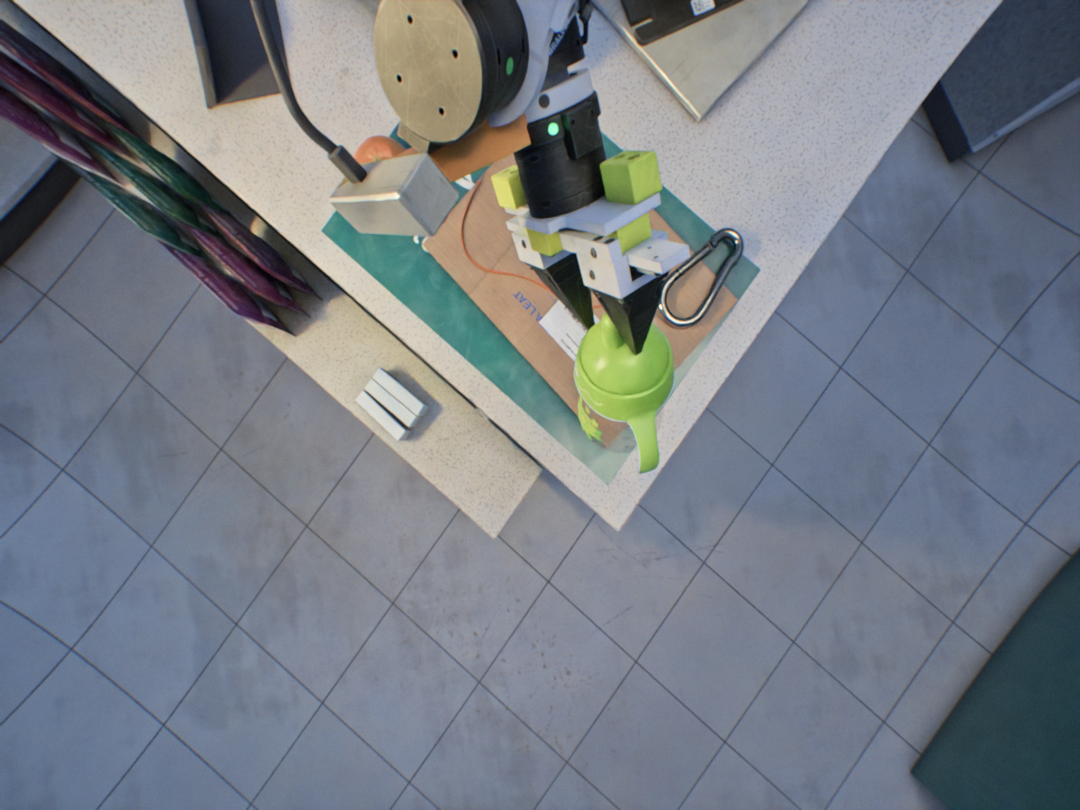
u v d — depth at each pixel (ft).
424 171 0.870
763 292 2.116
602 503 2.098
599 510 2.098
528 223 1.244
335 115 2.152
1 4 3.014
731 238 2.081
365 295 2.130
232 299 2.461
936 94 4.941
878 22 2.143
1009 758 4.445
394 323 2.126
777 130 2.134
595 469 2.101
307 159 2.148
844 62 2.140
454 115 0.883
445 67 0.848
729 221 2.126
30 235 5.146
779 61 2.142
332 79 2.156
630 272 1.103
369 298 2.130
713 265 2.120
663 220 2.113
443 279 2.128
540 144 1.105
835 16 2.145
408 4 0.821
